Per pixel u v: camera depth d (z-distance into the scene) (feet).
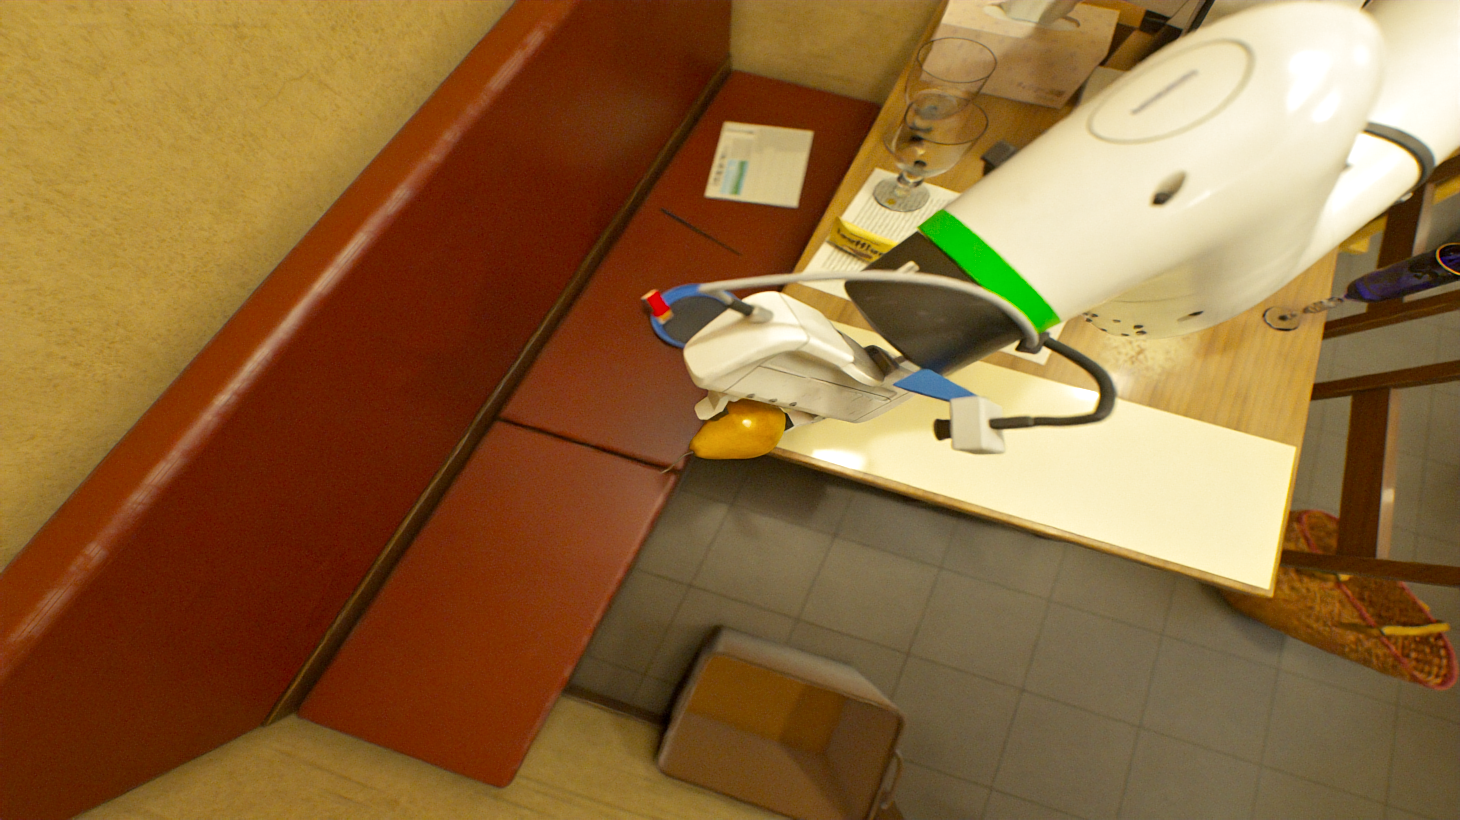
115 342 1.285
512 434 2.760
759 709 3.618
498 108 1.775
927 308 0.737
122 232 1.197
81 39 1.003
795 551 3.956
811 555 3.949
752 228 3.164
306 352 1.540
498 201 2.006
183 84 1.171
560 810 2.343
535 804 2.333
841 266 2.011
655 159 3.186
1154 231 0.593
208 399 1.380
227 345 1.423
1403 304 2.352
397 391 1.997
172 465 1.346
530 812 2.272
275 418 1.551
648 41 2.440
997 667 3.739
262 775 2.026
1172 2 1.695
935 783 3.520
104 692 1.466
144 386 1.391
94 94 1.053
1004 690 3.695
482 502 2.652
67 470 1.322
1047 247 0.633
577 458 2.727
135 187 1.180
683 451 2.747
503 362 2.634
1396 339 4.570
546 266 2.570
